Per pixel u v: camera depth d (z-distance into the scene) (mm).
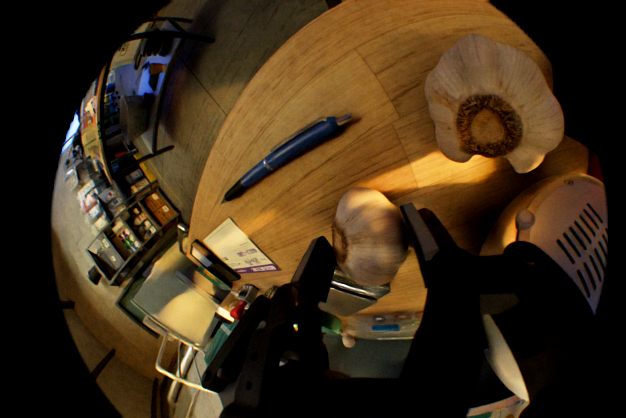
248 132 74
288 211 113
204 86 557
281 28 316
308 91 54
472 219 77
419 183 75
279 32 337
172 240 1881
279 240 142
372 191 70
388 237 54
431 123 51
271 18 250
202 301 806
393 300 181
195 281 408
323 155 78
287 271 184
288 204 108
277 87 54
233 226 142
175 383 421
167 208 1631
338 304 178
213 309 852
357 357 314
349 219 66
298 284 64
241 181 91
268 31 324
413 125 55
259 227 135
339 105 57
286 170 89
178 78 443
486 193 62
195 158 1037
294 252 149
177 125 782
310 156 80
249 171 86
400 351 267
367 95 51
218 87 581
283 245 146
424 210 56
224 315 306
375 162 74
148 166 1232
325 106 59
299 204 106
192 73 450
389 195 85
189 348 745
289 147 69
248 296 251
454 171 63
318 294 68
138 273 1118
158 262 637
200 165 1089
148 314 424
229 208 127
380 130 62
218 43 319
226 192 105
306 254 78
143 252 1290
